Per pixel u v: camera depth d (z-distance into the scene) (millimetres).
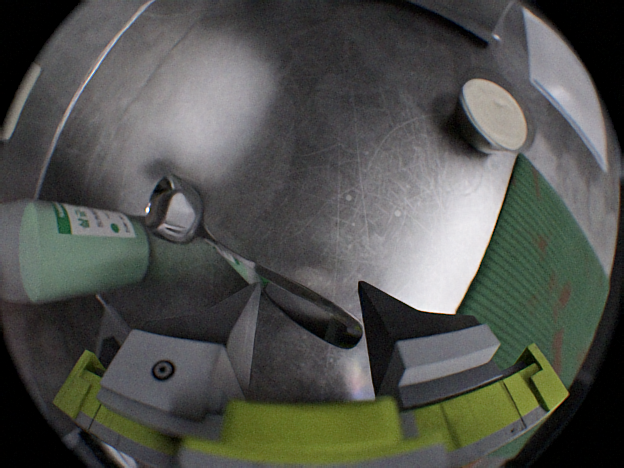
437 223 169
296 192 182
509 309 154
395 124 176
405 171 174
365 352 170
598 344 169
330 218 178
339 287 175
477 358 58
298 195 182
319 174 181
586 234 143
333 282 176
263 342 179
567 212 146
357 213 176
